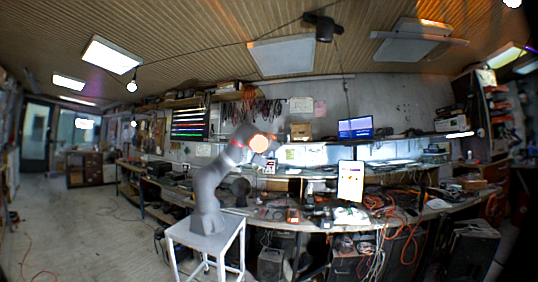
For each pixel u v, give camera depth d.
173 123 2.437
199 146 2.157
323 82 1.669
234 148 0.835
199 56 1.368
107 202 1.797
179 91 2.117
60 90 1.696
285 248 1.185
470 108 0.609
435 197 0.571
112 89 2.063
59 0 0.316
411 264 0.399
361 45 1.011
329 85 1.636
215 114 2.146
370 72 1.447
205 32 1.022
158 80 1.889
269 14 0.842
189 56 1.355
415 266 0.371
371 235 0.743
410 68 1.132
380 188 1.117
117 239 1.038
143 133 2.768
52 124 2.029
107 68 1.256
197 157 2.139
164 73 1.689
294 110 1.744
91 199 1.664
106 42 0.870
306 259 1.047
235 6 0.780
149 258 0.942
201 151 2.128
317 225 0.800
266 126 1.841
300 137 1.456
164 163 2.024
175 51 1.243
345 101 1.535
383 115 1.329
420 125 1.100
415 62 0.994
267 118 1.854
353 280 0.549
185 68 1.603
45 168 1.674
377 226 0.620
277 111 1.823
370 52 1.075
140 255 0.939
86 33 0.707
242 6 0.779
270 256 0.933
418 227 0.525
